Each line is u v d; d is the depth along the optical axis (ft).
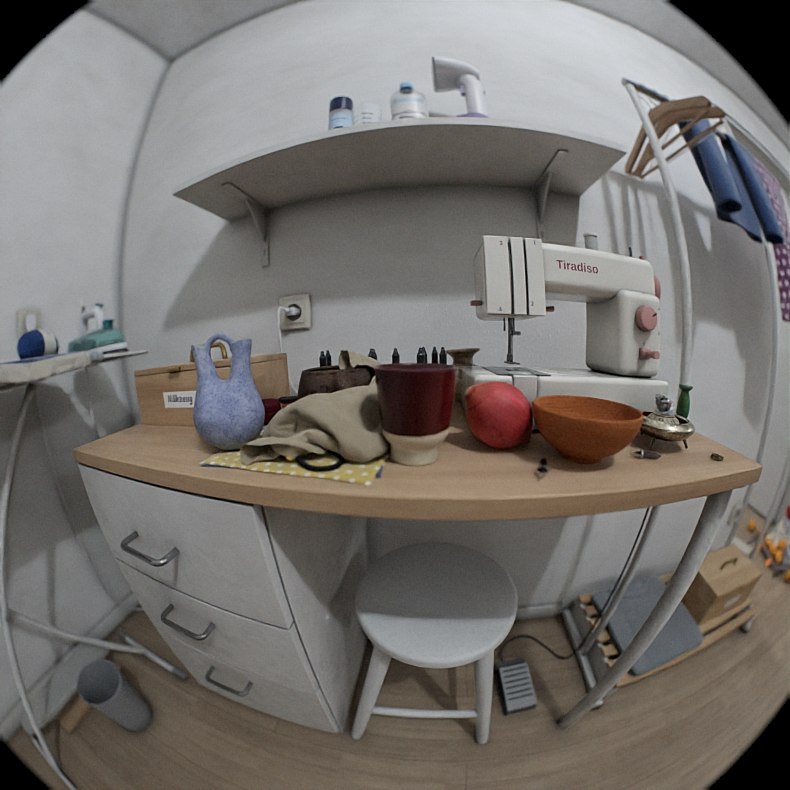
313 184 1.658
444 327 1.981
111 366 2.437
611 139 1.275
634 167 1.303
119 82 1.013
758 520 2.061
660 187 1.281
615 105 1.110
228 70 1.554
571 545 2.191
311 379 1.151
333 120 1.415
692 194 1.171
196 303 2.265
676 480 0.575
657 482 0.594
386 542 2.482
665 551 2.016
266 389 1.592
